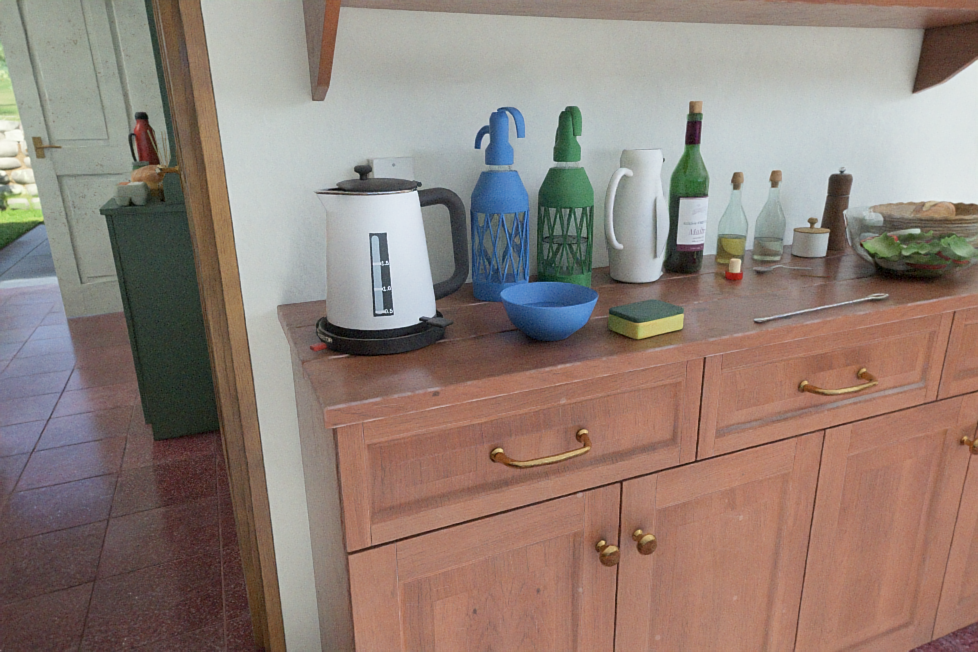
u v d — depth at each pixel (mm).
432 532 837
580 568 958
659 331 928
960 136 1698
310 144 1080
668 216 1184
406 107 1125
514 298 966
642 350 874
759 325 968
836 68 1478
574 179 1114
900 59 1545
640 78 1290
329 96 1072
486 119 1187
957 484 1289
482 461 838
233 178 1048
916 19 1366
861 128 1557
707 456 998
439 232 1210
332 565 950
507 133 1070
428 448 804
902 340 1118
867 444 1146
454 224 943
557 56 1209
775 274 1267
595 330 957
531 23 1173
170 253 2337
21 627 1599
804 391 1046
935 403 1190
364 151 1117
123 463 2335
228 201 1055
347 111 1089
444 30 1116
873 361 1093
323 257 1138
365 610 827
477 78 1161
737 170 1447
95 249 4023
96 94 3823
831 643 1272
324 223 1123
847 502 1177
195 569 1778
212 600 1663
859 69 1505
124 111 3895
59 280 3981
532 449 864
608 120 1287
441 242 1217
